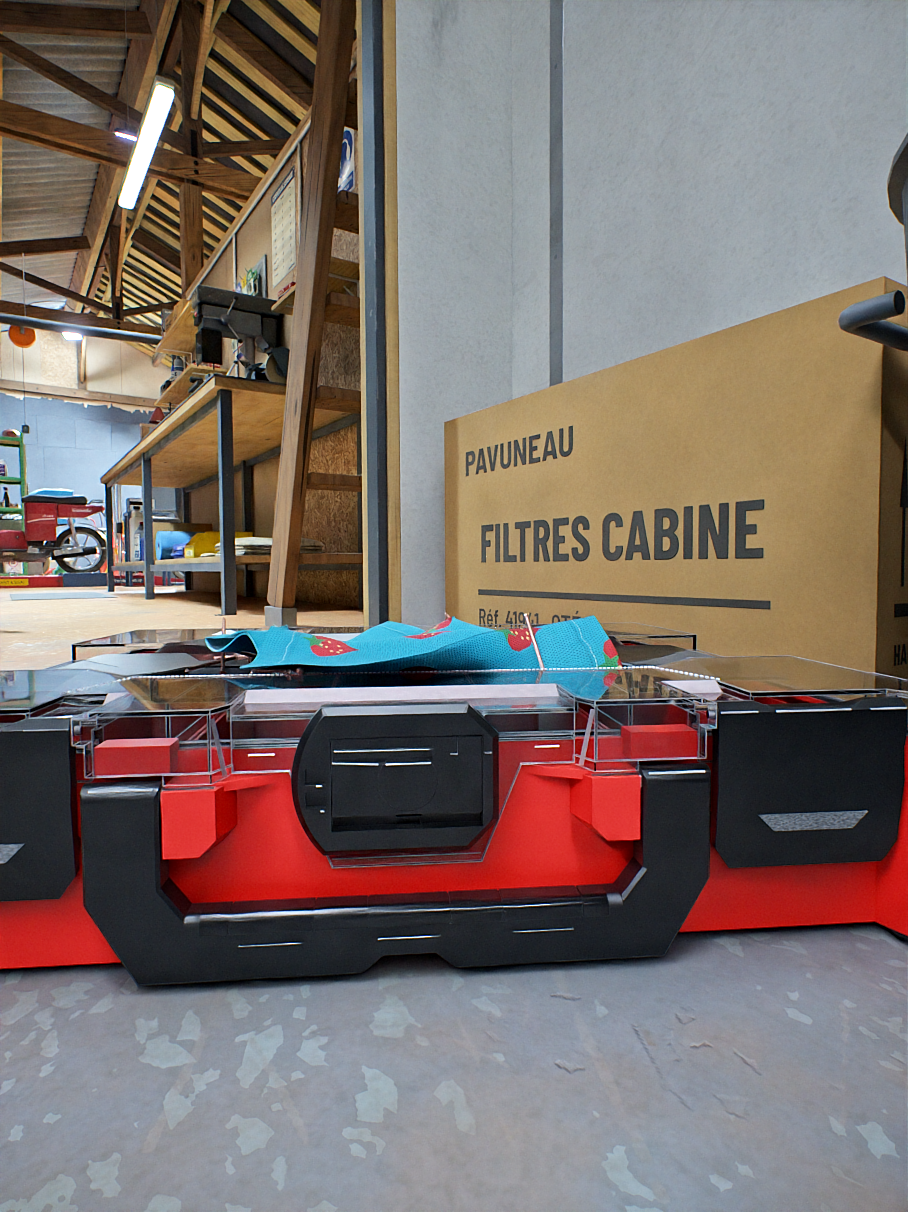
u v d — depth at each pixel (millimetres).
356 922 291
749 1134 214
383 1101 229
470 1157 207
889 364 553
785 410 615
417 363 1144
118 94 6779
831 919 330
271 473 4004
